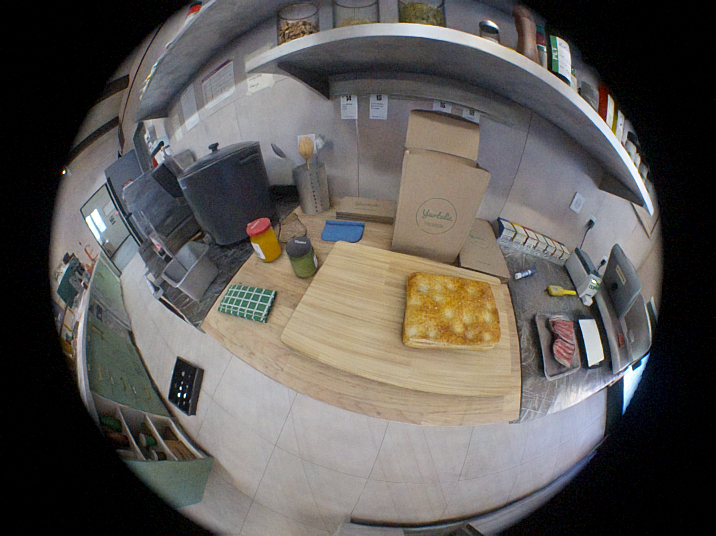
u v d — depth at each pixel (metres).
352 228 0.557
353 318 0.317
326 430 0.701
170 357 0.829
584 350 0.163
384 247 0.500
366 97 0.393
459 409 0.205
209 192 0.366
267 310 0.347
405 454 0.566
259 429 0.646
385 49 0.165
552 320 0.265
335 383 0.261
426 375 0.236
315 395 0.244
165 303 0.528
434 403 0.223
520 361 0.241
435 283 0.321
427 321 0.260
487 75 0.155
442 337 0.242
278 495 0.290
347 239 0.523
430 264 0.405
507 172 0.409
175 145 0.646
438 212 0.360
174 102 0.367
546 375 0.177
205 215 0.411
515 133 0.301
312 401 0.832
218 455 0.397
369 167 0.593
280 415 0.743
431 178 0.311
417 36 0.099
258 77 0.358
